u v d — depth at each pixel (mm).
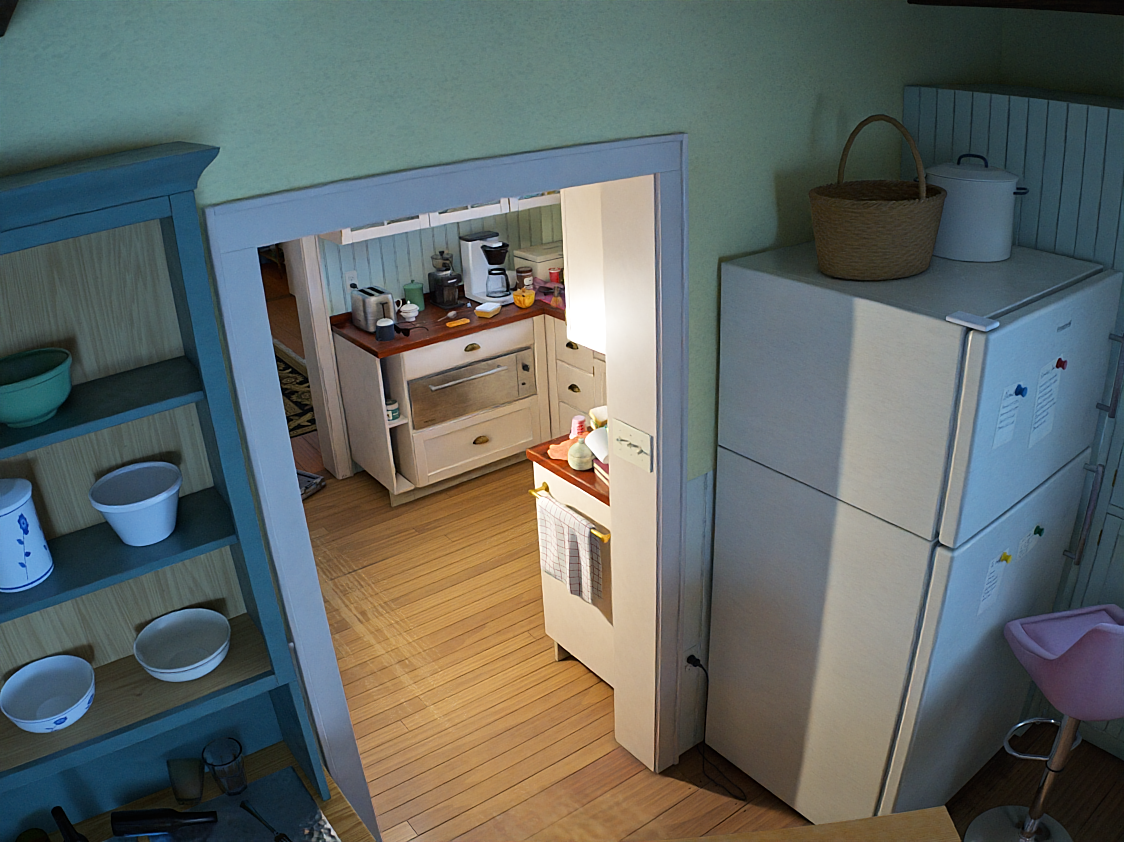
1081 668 1841
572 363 4730
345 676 3430
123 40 1319
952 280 2057
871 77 2481
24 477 1409
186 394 1349
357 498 4805
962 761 2511
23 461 1401
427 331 4493
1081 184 2206
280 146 1549
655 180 2103
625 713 2937
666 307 2231
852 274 2065
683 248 2195
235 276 1558
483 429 4810
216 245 1509
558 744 3046
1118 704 1837
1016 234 2422
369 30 1575
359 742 3082
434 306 4899
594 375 4591
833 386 2084
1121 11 1949
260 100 1498
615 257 2304
